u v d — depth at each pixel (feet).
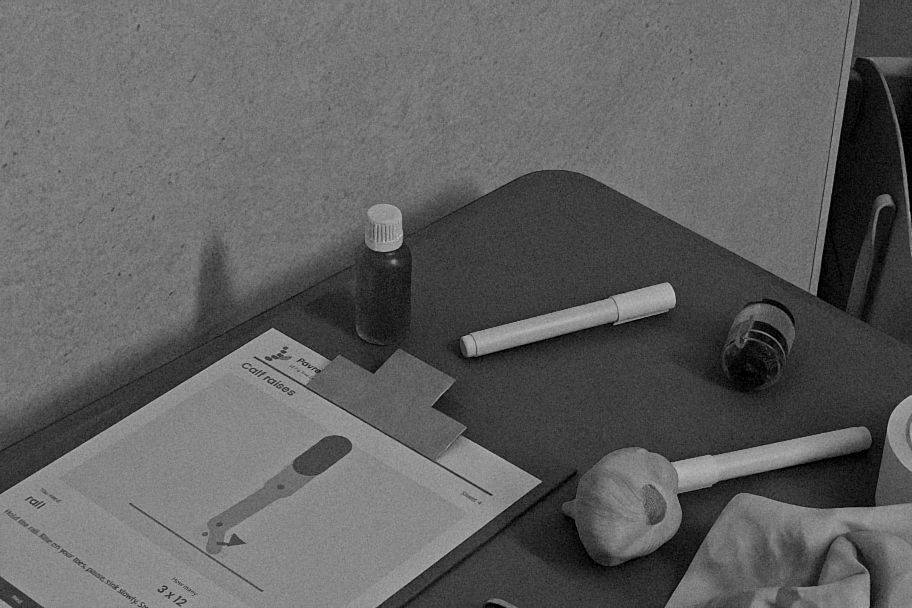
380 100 4.729
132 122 4.213
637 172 5.608
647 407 4.091
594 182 4.758
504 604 3.577
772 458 3.905
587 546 3.648
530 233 4.566
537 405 4.088
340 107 4.643
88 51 4.050
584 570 3.718
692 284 4.427
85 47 4.040
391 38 4.665
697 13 5.487
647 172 5.643
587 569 3.720
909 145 7.557
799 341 4.275
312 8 4.443
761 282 4.439
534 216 4.620
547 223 4.599
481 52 4.914
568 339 4.262
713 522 3.827
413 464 3.920
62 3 3.953
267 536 3.752
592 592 3.673
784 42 5.857
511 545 3.765
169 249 4.448
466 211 4.648
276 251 4.697
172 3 4.152
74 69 4.044
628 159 5.550
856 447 3.966
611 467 3.695
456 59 4.859
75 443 3.948
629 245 4.538
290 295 4.798
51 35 3.967
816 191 6.358
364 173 4.799
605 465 3.703
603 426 4.041
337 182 4.745
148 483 3.859
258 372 4.132
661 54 5.449
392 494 3.850
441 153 4.970
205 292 4.587
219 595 3.628
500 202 4.662
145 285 4.443
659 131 5.599
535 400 4.101
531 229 4.579
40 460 3.907
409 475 3.894
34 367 4.313
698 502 3.871
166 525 3.769
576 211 4.640
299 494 3.844
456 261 4.474
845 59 6.150
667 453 3.981
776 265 6.378
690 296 4.392
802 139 6.161
